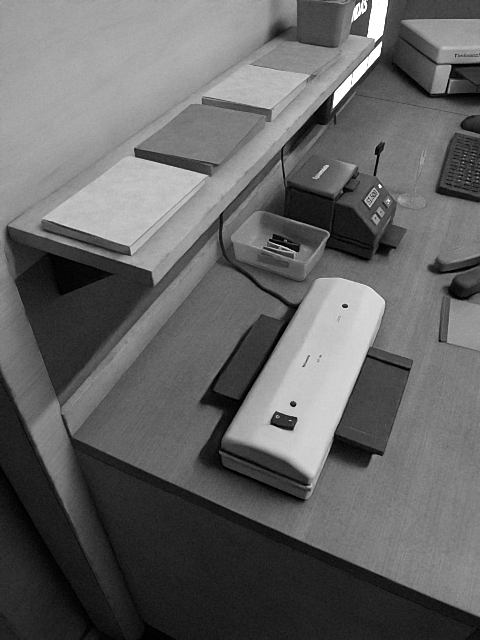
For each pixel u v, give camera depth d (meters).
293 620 0.795
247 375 0.753
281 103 0.700
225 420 0.738
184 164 0.586
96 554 0.910
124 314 0.778
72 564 0.968
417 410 0.751
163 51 0.667
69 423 0.699
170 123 0.646
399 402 0.719
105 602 1.054
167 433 0.722
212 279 0.960
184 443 0.711
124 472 0.712
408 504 0.647
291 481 0.627
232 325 0.874
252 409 0.660
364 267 0.987
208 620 0.993
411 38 1.646
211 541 0.733
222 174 0.584
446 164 1.246
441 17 1.973
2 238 0.518
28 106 0.496
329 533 0.621
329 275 0.970
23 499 0.834
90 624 1.316
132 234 0.480
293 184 0.980
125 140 0.653
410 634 0.650
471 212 1.128
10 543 0.894
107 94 0.595
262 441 0.618
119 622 1.123
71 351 0.683
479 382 0.788
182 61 0.714
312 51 0.863
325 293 0.812
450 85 1.567
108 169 0.592
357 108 1.528
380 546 0.609
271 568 0.703
